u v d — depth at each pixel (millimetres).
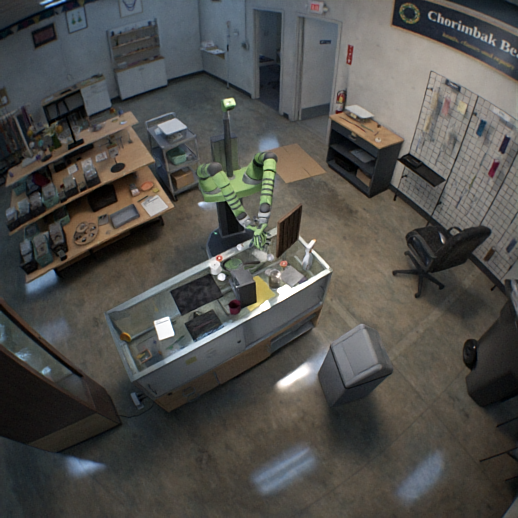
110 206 3279
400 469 2076
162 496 1946
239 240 3268
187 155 3799
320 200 4061
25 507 1602
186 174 3908
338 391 2146
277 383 2618
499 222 2873
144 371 1722
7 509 1520
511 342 1881
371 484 2019
